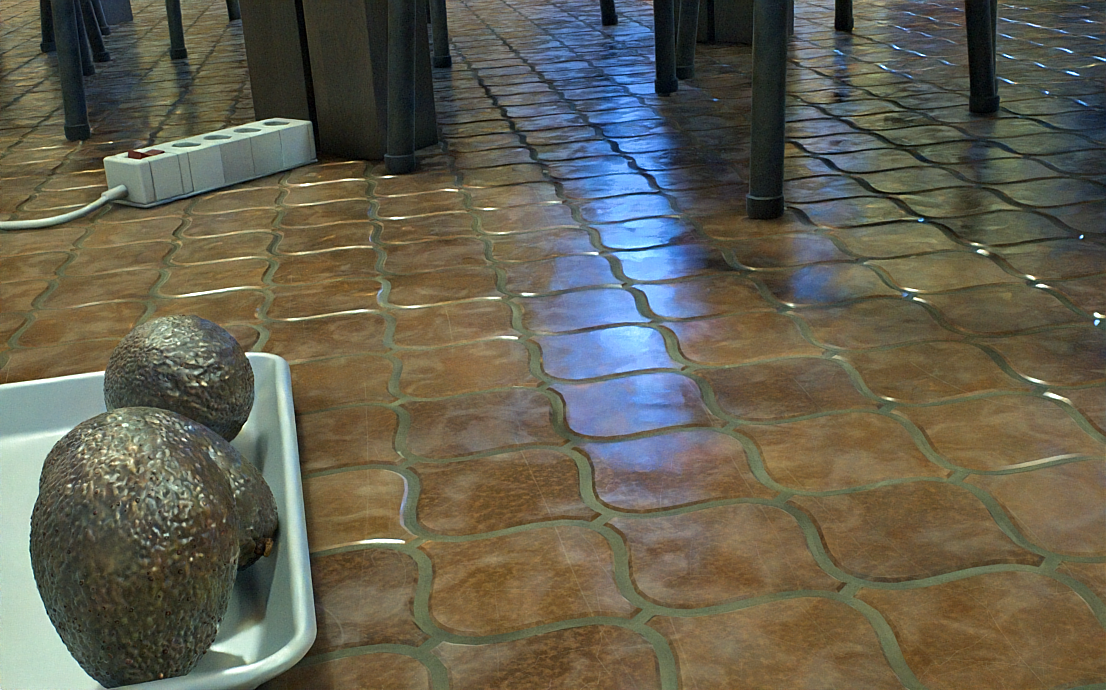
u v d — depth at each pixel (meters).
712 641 0.482
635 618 0.502
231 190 1.242
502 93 1.662
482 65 1.908
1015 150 1.179
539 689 0.461
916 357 0.729
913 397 0.678
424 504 0.601
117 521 0.435
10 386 0.708
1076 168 1.103
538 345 0.790
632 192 1.128
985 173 1.109
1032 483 0.580
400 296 0.899
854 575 0.519
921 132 1.277
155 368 0.609
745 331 0.786
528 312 0.848
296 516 0.539
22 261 1.053
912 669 0.458
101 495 0.438
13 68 2.259
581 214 1.072
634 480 0.609
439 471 0.633
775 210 1.016
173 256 1.034
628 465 0.625
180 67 2.117
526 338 0.806
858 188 1.090
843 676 0.456
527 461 0.636
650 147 1.296
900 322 0.784
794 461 0.617
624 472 0.618
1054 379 0.687
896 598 0.500
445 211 1.112
